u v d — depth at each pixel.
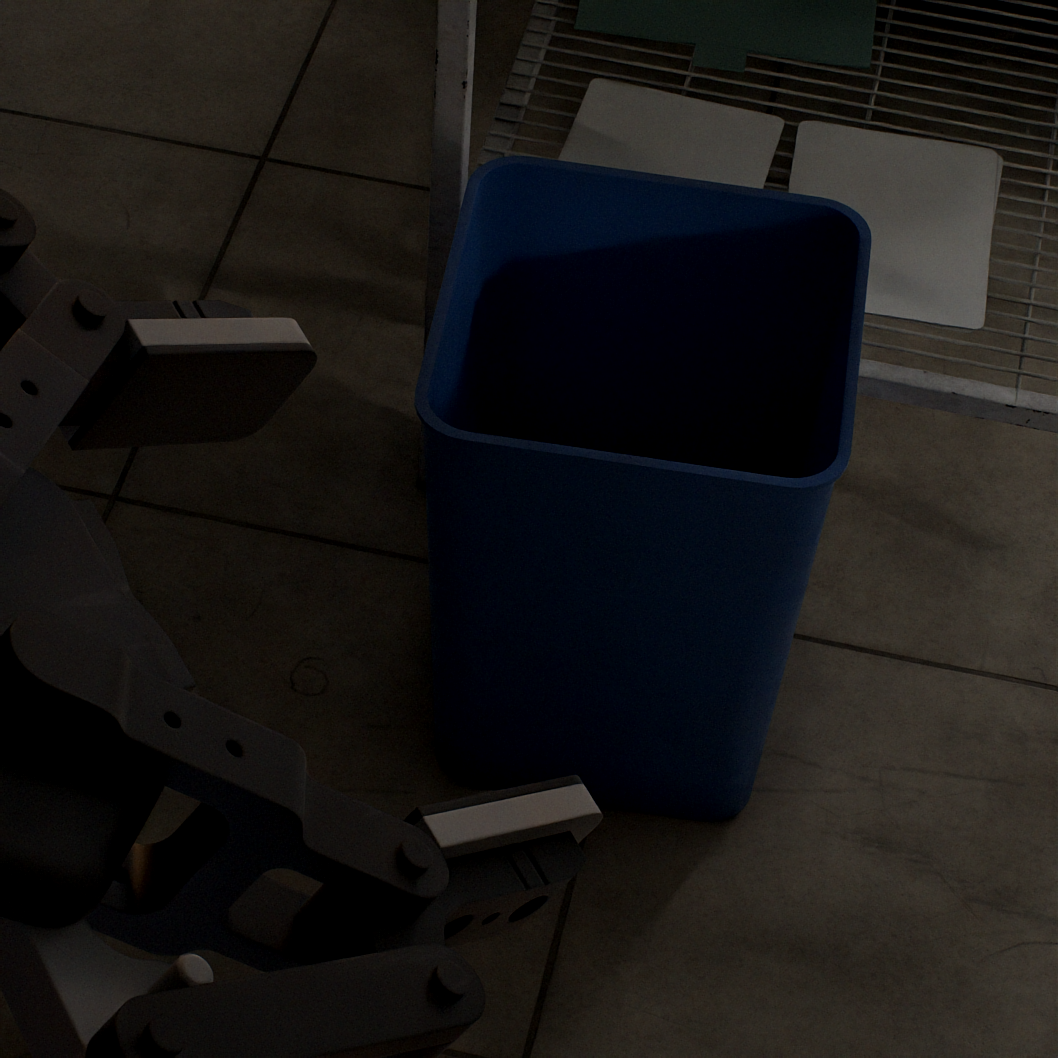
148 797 0.354
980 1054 1.823
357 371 2.214
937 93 2.488
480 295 1.892
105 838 0.343
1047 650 2.059
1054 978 1.866
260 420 0.446
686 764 1.885
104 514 2.098
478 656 1.831
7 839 0.332
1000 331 1.993
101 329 0.405
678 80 2.480
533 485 1.697
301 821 0.358
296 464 2.143
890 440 2.195
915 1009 1.844
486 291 1.900
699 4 2.222
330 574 2.070
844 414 1.700
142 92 2.429
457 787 1.946
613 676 1.825
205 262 2.288
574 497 1.699
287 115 2.418
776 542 1.703
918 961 1.870
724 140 2.114
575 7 2.217
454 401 1.823
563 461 1.677
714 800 1.912
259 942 0.374
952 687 2.031
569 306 1.917
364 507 2.117
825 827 1.940
